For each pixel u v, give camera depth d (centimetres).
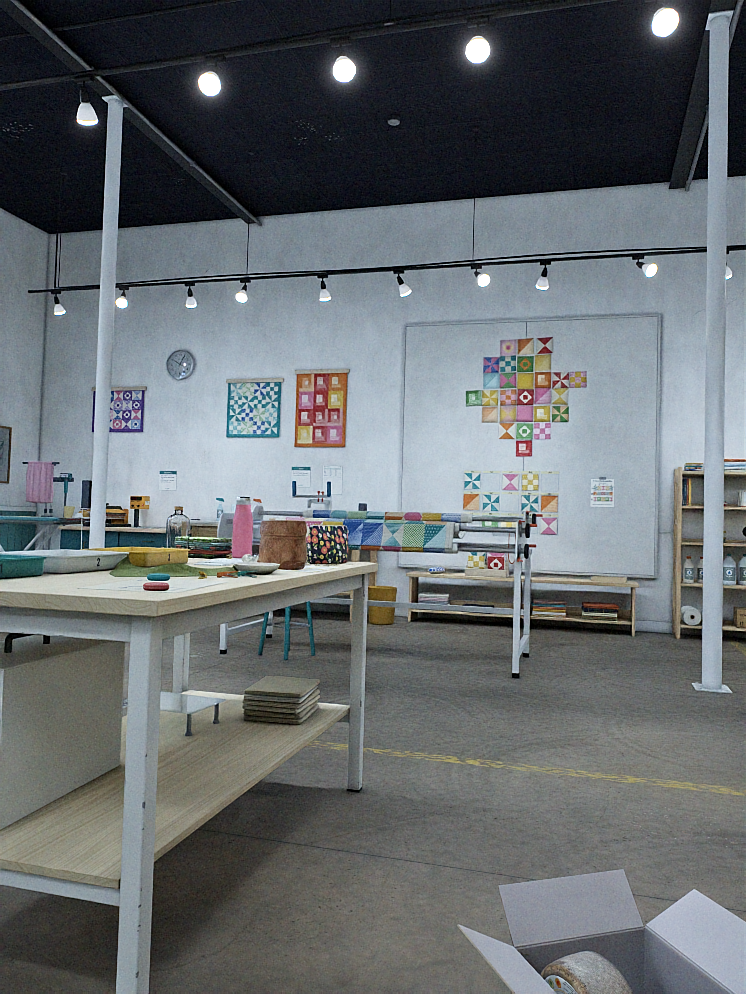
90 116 381.3
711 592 469.1
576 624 738.1
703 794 282.9
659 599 720.5
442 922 187.1
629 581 719.6
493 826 247.3
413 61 554.3
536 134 652.9
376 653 562.2
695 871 219.0
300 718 254.7
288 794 270.6
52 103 625.7
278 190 779.7
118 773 200.5
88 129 666.6
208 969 164.9
